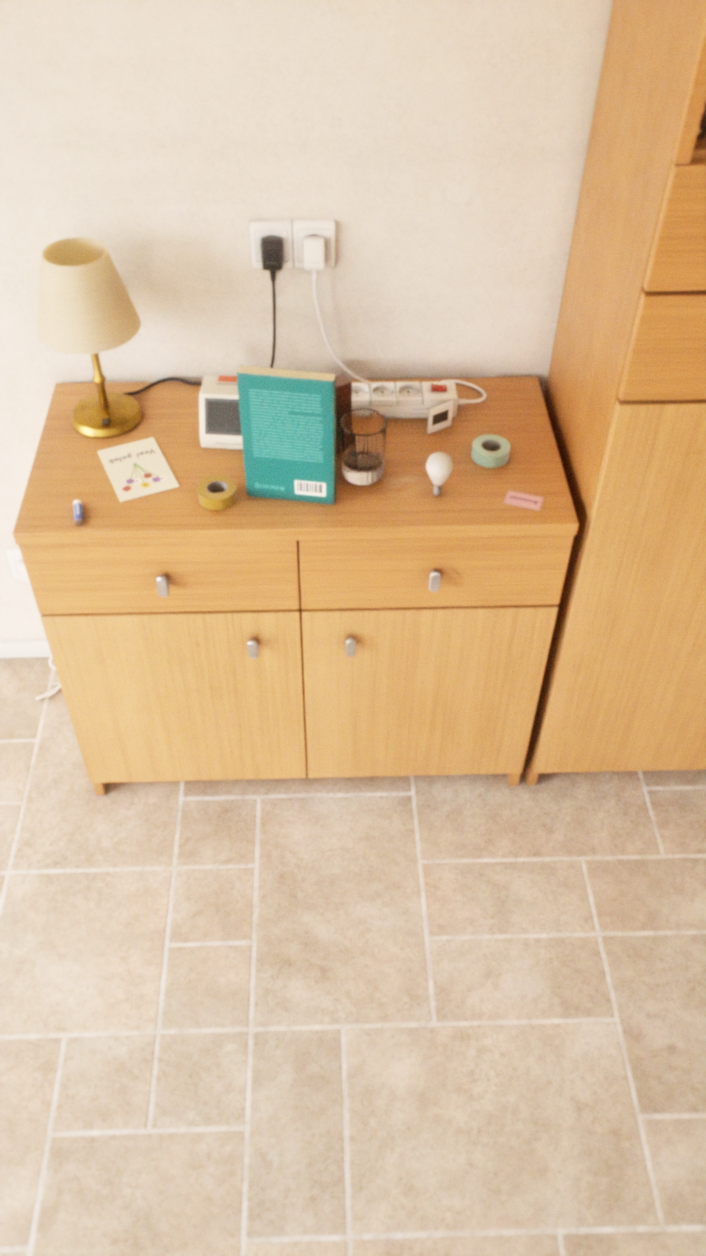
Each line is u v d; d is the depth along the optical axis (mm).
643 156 1366
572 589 1792
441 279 1810
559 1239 1632
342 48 1541
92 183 1674
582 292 1684
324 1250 1619
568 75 1578
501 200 1713
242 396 1556
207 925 1994
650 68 1334
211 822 2154
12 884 2054
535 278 1814
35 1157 1711
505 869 2079
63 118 1601
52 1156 1712
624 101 1445
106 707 1959
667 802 2191
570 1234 1636
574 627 1835
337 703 1970
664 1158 1713
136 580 1721
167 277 1793
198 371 1930
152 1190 1677
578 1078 1799
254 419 1583
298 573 1737
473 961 1945
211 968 1934
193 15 1505
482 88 1587
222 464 1755
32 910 2016
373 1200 1667
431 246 1766
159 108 1594
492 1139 1731
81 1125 1745
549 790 2211
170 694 1937
